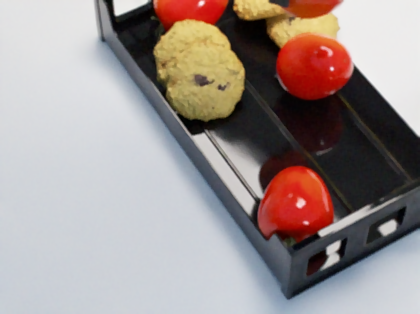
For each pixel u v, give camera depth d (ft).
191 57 3.021
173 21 3.133
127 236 2.888
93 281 2.804
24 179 3.001
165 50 3.075
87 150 3.062
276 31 3.212
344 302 2.767
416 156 3.005
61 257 2.848
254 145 3.028
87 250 2.861
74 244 2.872
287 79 3.024
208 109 3.040
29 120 3.128
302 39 3.009
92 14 3.386
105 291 2.786
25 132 3.101
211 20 3.160
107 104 3.165
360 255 2.830
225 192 2.855
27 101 3.171
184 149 3.025
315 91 2.999
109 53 3.286
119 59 3.272
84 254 2.854
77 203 2.952
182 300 2.770
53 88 3.202
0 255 2.852
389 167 2.982
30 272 2.820
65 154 3.054
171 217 2.925
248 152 3.013
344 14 3.387
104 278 2.809
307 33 3.038
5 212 2.934
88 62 3.264
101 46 3.304
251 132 3.056
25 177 3.005
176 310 2.753
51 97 3.181
